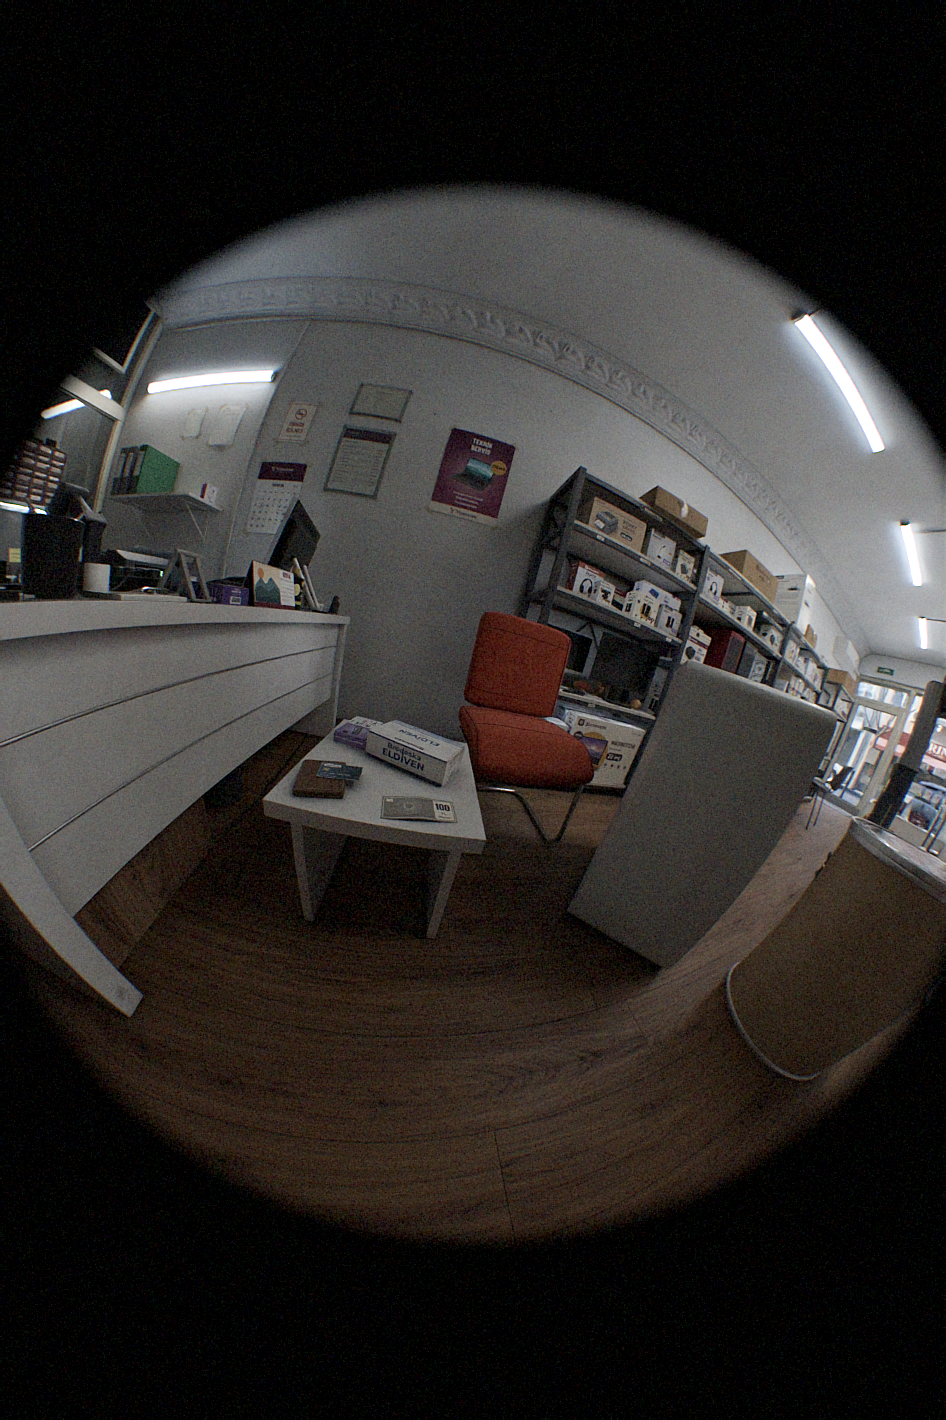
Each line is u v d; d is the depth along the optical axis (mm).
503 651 1157
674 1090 258
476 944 617
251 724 700
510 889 834
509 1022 428
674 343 728
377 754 605
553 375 1146
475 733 879
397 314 833
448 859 515
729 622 1471
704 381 881
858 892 270
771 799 425
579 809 1465
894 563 1037
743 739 462
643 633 1576
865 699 2659
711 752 506
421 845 435
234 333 645
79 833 183
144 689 311
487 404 1188
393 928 604
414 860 861
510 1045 378
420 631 1590
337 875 707
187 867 458
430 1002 445
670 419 1268
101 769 232
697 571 1331
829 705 2196
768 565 1825
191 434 872
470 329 944
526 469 1366
